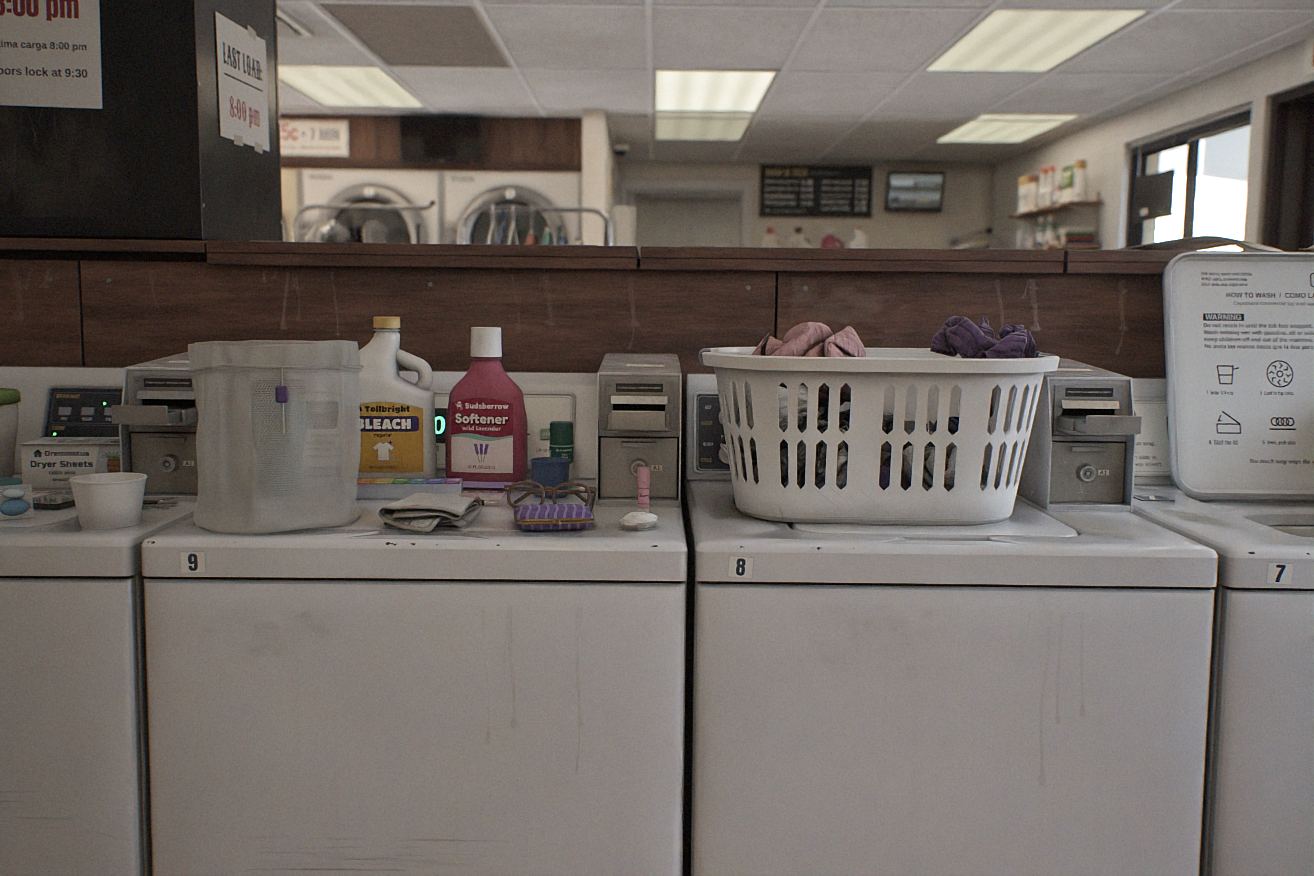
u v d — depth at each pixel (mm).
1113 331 2155
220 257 2116
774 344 1726
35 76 2143
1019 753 1556
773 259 2119
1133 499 1912
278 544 1526
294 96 6471
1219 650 1560
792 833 1567
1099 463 1818
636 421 1706
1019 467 1684
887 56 5233
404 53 5308
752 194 9197
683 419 2171
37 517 1658
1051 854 1570
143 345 2156
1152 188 6364
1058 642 1540
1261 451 2031
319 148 7061
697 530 1625
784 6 4367
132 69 2144
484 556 1526
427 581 1537
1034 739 1554
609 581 1538
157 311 2149
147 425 1810
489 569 1528
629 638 1539
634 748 1555
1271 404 2040
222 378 1673
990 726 1552
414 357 1930
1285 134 5121
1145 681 1546
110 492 1579
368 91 6285
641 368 1862
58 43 2137
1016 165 8645
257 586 1533
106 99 2149
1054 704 1549
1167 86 5931
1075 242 7005
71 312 2149
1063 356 2160
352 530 1590
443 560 1527
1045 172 7623
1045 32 4773
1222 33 4753
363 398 1892
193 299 2147
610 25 4699
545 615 1536
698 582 1546
